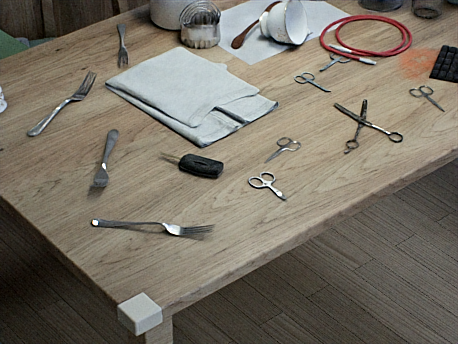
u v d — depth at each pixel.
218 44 2.384
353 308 2.768
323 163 2.049
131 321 1.725
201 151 2.081
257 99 2.207
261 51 2.360
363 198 1.969
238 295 2.808
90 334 2.704
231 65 2.317
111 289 1.789
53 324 2.732
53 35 2.965
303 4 2.519
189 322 2.735
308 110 2.185
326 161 2.053
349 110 2.184
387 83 2.259
